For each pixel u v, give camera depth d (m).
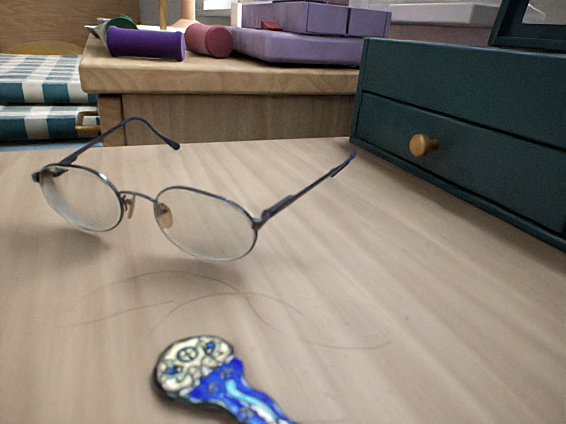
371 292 0.138
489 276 0.154
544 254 0.174
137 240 0.159
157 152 0.263
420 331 0.122
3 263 0.138
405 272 0.152
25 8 2.230
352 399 0.097
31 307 0.119
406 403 0.097
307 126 0.385
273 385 0.099
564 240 0.175
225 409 0.089
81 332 0.111
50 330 0.111
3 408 0.088
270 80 0.339
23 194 0.189
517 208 0.194
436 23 0.421
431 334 0.121
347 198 0.215
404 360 0.110
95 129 0.516
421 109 0.248
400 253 0.165
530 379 0.107
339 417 0.093
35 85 0.971
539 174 0.182
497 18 0.332
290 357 0.108
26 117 0.889
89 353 0.104
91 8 2.356
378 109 0.285
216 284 0.136
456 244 0.176
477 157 0.212
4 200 0.182
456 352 0.115
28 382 0.095
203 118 0.340
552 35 0.303
